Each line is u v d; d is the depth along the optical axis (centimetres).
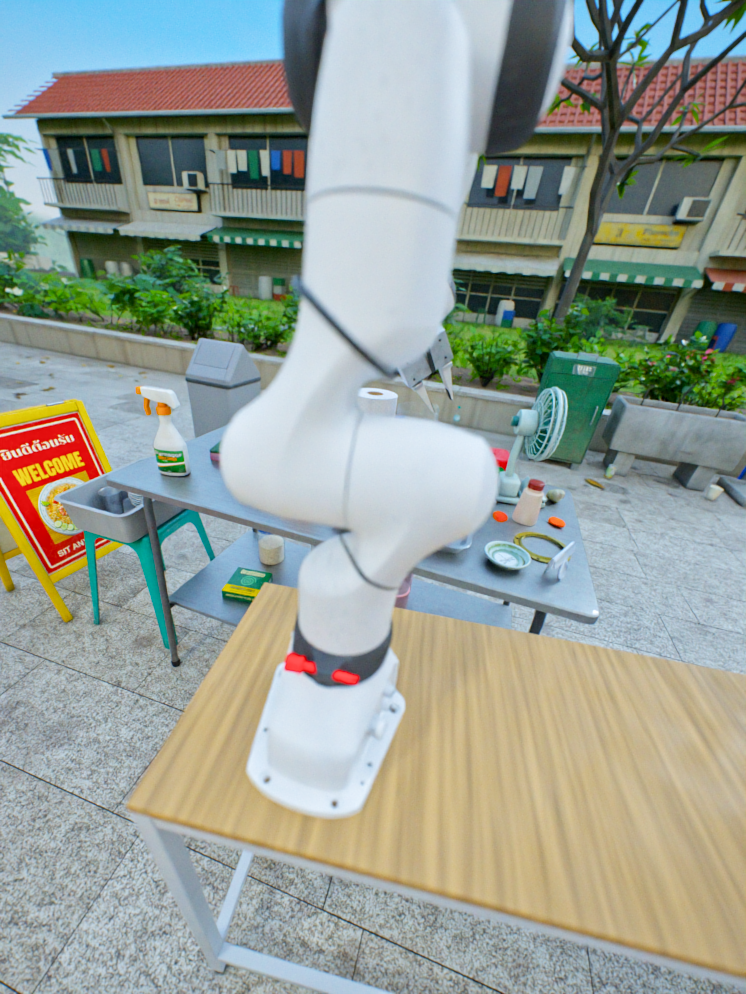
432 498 30.9
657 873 39.5
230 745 46.6
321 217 25.4
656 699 57.3
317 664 41.7
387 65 21.4
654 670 62.0
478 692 55.8
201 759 45.0
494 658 61.3
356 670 42.4
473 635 65.1
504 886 37.6
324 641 41.6
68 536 152.0
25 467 137.5
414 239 24.7
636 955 36.5
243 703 51.3
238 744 46.8
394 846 39.6
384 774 45.3
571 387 314.8
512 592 74.8
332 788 42.1
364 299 25.9
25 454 137.2
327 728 41.4
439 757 47.5
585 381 309.6
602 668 61.4
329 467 31.2
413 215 24.1
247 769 43.8
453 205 25.6
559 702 55.5
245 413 33.3
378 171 23.0
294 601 68.3
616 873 39.2
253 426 32.1
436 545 34.7
